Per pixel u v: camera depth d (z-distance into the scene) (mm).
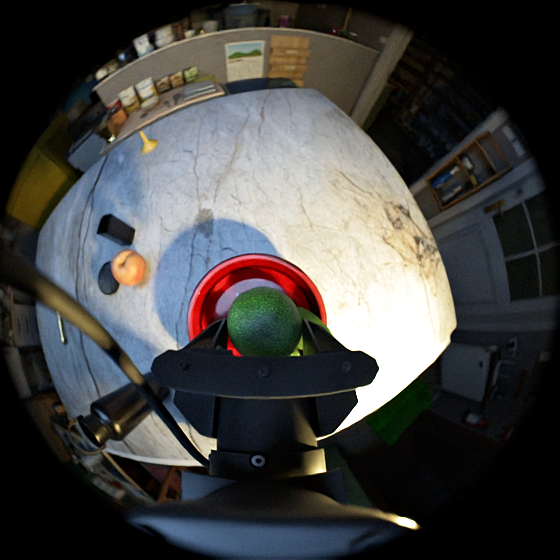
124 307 316
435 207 937
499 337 504
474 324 781
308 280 301
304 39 317
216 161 379
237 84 675
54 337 254
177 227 350
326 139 419
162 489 303
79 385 250
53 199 482
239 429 63
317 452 57
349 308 356
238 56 421
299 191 382
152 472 502
